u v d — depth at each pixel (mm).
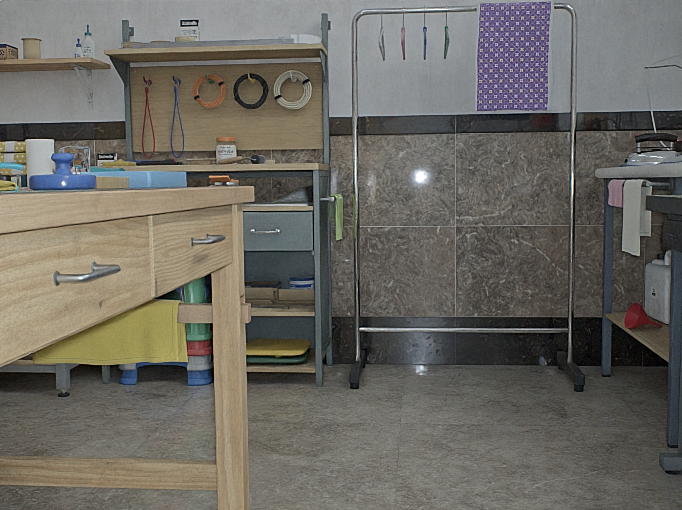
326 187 3429
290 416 2783
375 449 2430
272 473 2239
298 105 3410
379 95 3477
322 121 3461
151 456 2390
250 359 3226
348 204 3511
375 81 3473
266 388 3166
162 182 1433
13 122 3639
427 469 2256
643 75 3369
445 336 3519
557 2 3374
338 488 2124
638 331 2859
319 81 3447
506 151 3429
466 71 3434
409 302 3525
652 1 3339
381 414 2794
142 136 3525
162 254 1205
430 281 3508
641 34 3355
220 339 1728
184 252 1318
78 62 3368
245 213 3142
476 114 3418
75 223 854
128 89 3513
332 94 3495
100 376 3395
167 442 2518
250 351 3232
